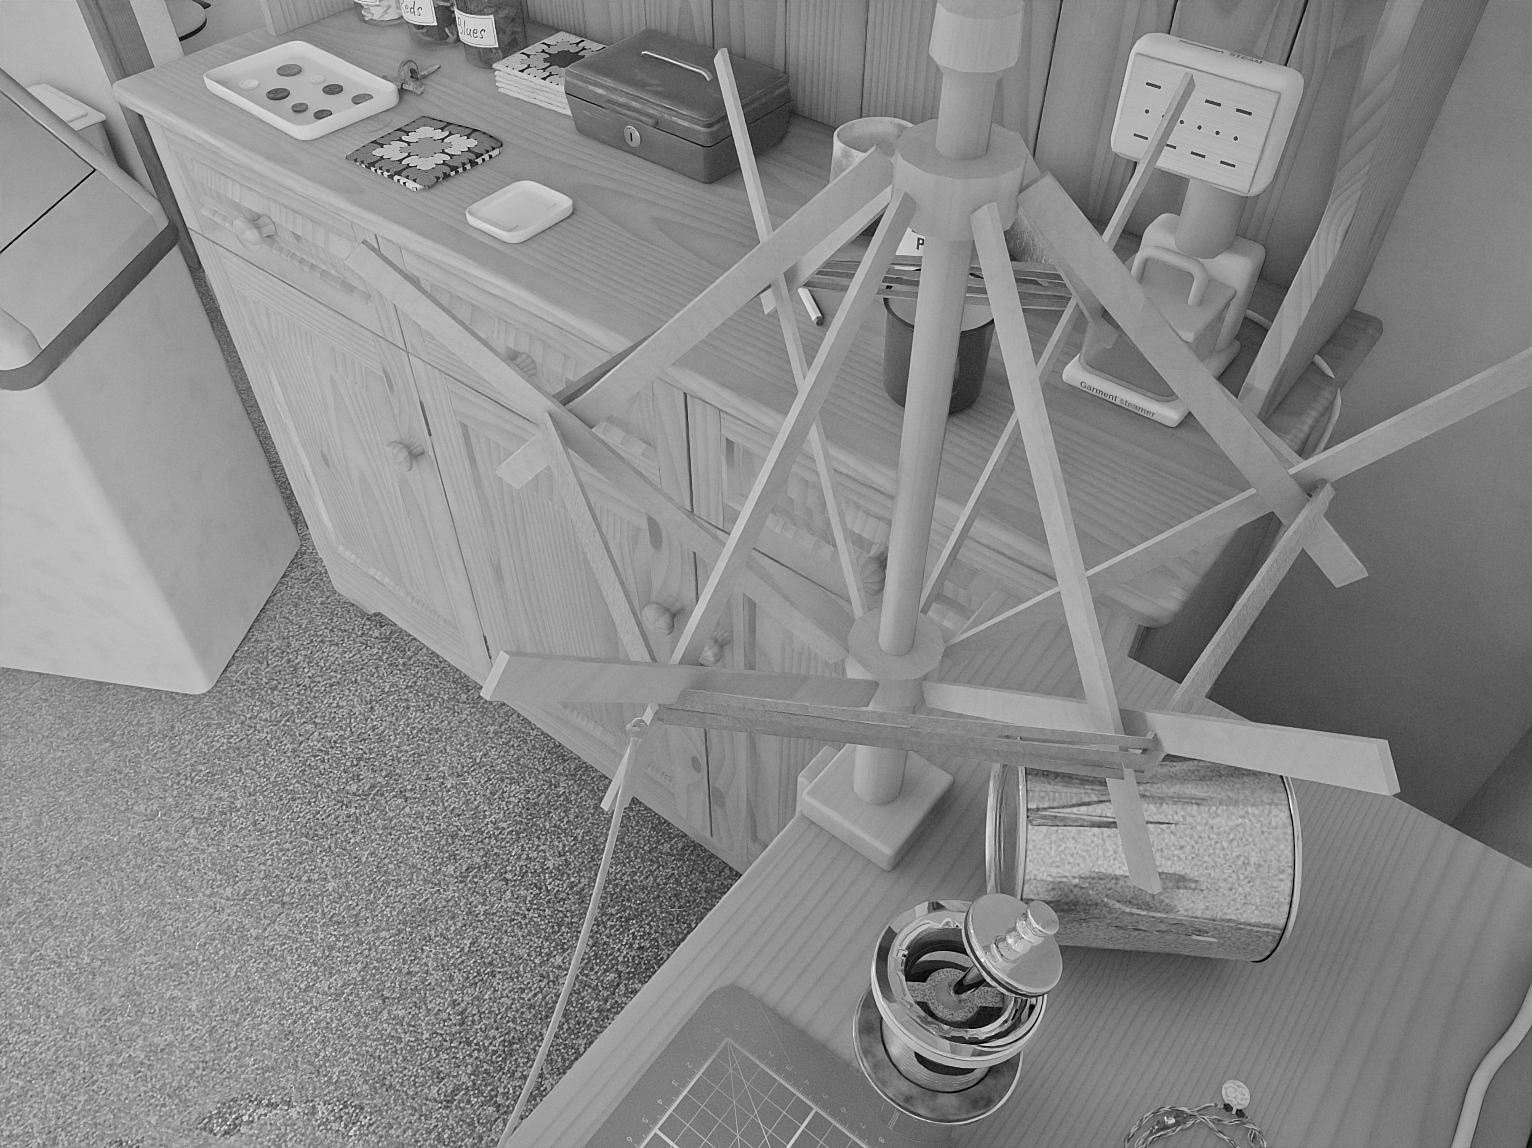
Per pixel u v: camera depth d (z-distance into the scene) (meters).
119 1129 1.357
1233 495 0.843
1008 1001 0.449
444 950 1.509
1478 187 0.915
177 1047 1.423
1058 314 1.000
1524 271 0.929
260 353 1.544
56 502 1.487
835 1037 0.534
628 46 1.206
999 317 0.345
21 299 1.337
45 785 1.682
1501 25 0.845
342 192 1.144
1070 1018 0.540
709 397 0.938
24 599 1.662
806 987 0.550
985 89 0.330
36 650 1.757
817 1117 0.506
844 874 0.591
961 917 0.468
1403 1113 0.511
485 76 1.325
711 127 1.106
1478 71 0.870
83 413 1.432
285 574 1.969
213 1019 1.447
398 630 1.883
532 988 1.474
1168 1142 0.503
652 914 1.543
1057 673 0.680
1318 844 0.602
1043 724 0.409
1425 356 1.017
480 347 0.426
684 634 0.364
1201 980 0.552
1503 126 0.880
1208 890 0.495
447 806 1.657
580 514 0.412
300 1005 1.459
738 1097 0.512
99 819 1.643
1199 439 0.886
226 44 1.386
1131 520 0.825
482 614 1.579
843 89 1.200
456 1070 1.404
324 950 1.509
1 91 1.416
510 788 1.677
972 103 0.332
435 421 1.326
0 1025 1.442
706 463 1.031
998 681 0.676
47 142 1.435
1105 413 0.907
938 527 0.884
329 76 1.318
